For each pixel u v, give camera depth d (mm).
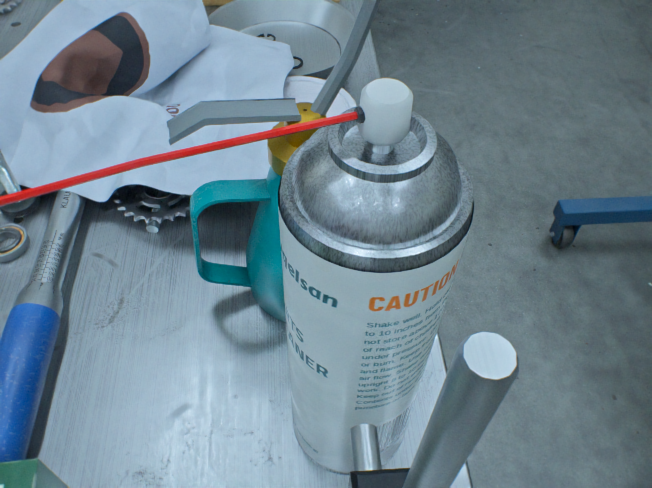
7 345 334
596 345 1374
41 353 340
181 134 277
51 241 390
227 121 277
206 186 321
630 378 1319
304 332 221
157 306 387
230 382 353
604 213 1454
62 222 402
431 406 344
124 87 488
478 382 105
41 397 345
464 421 118
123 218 437
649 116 1932
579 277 1501
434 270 181
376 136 166
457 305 1443
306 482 316
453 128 1878
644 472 1184
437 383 354
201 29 495
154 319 381
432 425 131
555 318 1421
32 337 340
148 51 478
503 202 1670
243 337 373
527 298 1458
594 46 2201
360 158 174
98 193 428
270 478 317
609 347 1371
